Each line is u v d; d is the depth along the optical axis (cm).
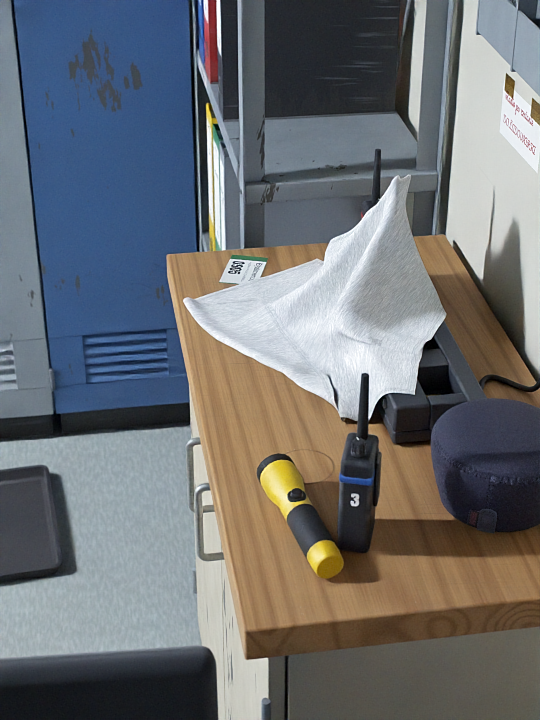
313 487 144.7
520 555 134.9
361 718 136.0
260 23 183.0
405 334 162.4
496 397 160.1
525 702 138.7
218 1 208.5
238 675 162.1
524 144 164.8
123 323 276.1
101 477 279.9
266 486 140.6
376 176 173.0
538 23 155.0
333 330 162.3
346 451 130.8
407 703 135.9
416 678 134.2
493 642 133.3
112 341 278.1
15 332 273.2
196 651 119.2
